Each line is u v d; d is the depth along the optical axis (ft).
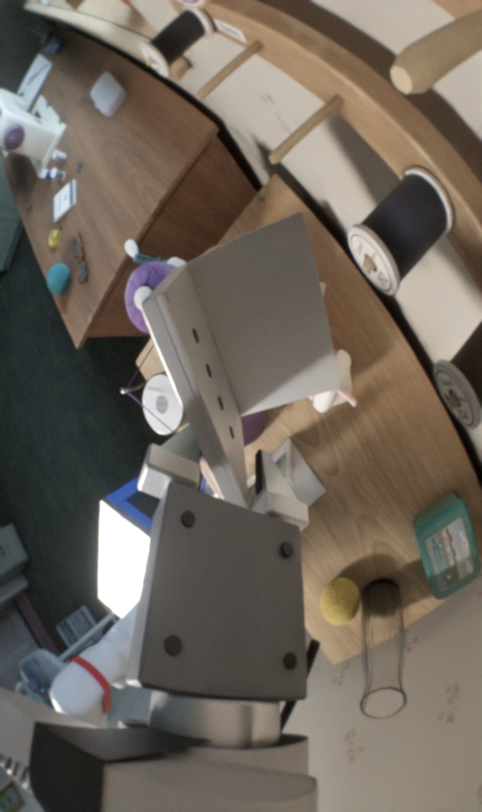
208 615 0.320
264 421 1.546
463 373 0.277
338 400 1.270
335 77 0.273
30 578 9.209
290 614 0.363
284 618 0.357
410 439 1.312
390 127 0.264
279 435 1.603
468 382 0.263
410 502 1.345
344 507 1.503
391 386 1.323
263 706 0.252
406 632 1.503
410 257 0.288
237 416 0.729
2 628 9.898
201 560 0.359
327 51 0.258
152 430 5.287
